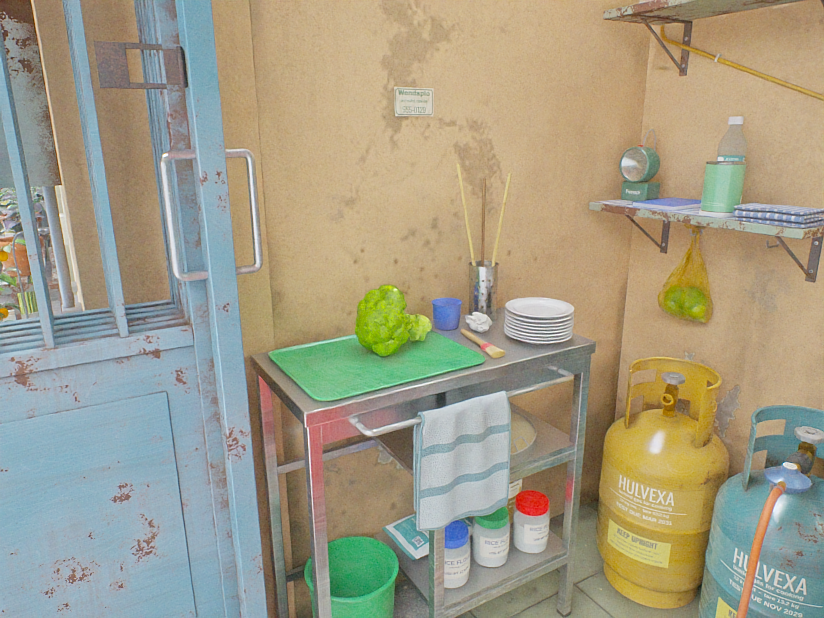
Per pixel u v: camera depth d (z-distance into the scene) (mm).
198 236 937
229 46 1118
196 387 1000
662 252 1710
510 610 1558
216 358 966
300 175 1244
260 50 1147
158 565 1039
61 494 932
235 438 996
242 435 1001
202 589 1095
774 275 1453
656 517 1463
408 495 1599
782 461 1355
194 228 932
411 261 1430
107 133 1052
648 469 1447
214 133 867
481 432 1149
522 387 1259
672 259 1691
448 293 1507
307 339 1341
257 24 1133
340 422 1052
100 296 1108
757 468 1564
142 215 1111
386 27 1262
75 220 1059
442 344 1313
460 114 1402
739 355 1561
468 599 1340
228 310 939
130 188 1091
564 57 1515
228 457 1003
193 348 982
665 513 1452
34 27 1014
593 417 1911
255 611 1097
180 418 1000
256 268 962
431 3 1300
